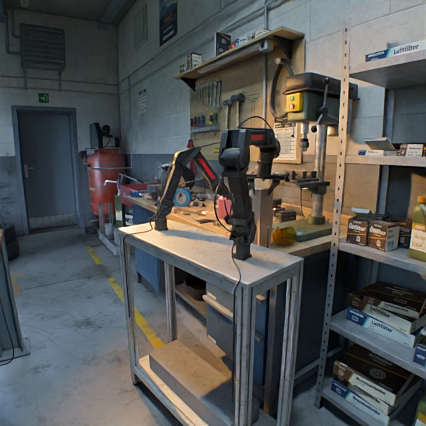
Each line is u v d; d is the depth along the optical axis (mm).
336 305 1606
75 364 1742
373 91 1449
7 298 1782
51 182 4976
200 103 2781
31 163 4756
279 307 1265
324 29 1636
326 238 1388
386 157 1047
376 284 1379
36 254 3714
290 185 1336
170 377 1375
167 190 1376
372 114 1470
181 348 1560
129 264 1465
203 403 1194
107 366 1739
